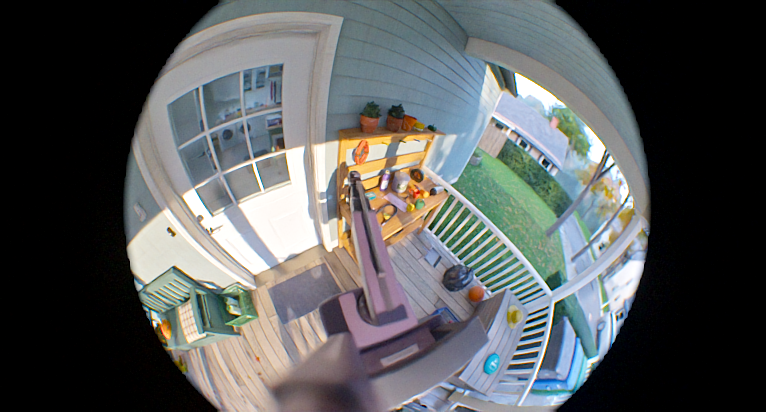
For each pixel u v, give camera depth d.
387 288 0.398
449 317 1.450
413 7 0.351
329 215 1.345
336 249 1.792
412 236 2.219
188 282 0.339
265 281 1.222
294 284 1.334
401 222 1.224
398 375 0.192
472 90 1.388
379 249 0.486
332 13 0.259
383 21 0.404
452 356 0.232
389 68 0.702
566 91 0.320
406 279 1.733
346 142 0.882
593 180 1.510
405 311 0.361
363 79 0.678
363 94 0.751
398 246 2.045
